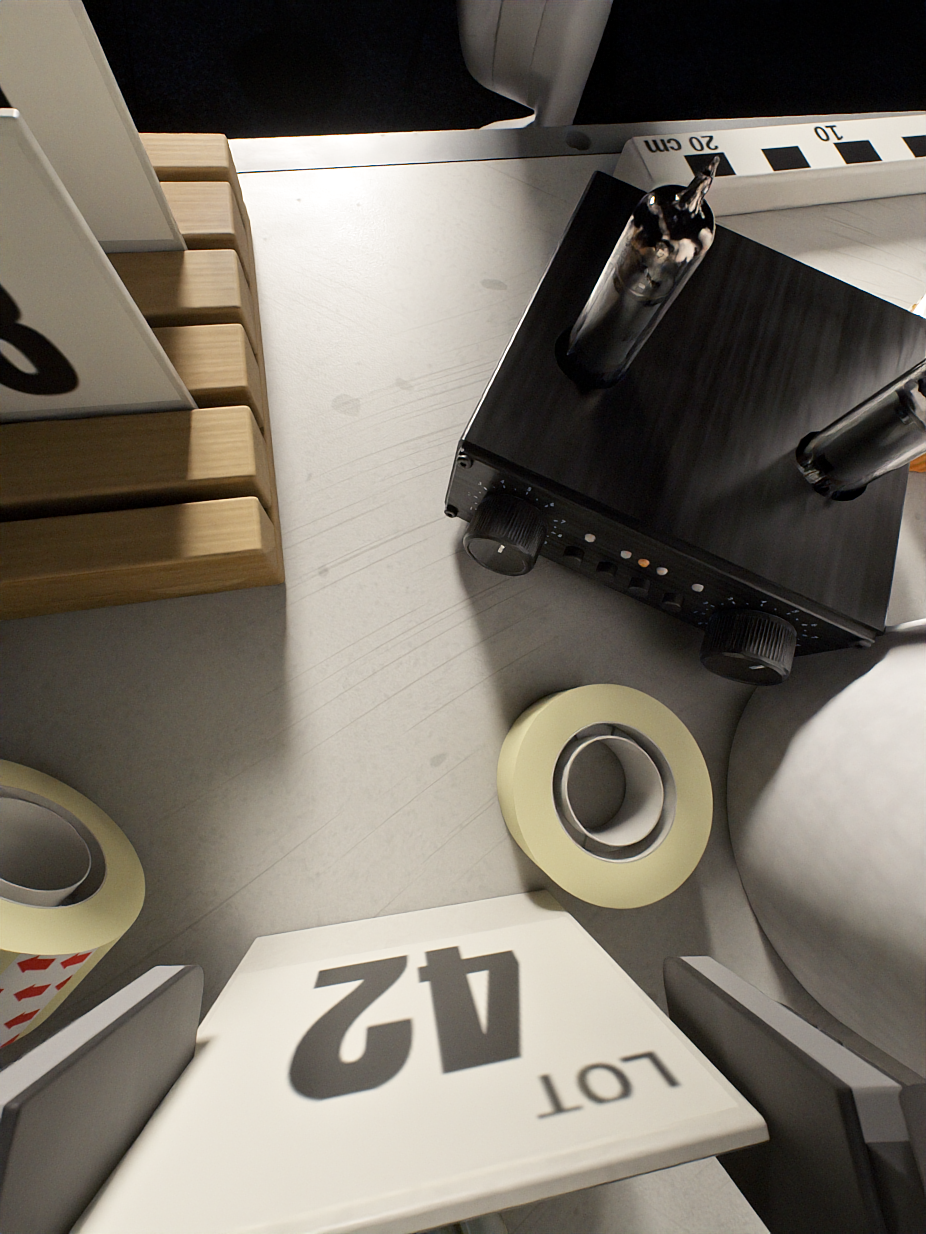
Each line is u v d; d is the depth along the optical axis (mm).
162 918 116
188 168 144
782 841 118
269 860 122
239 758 128
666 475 118
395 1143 55
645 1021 70
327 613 141
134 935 115
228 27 1162
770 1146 53
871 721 105
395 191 188
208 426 122
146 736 127
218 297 133
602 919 127
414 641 142
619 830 125
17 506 114
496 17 322
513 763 119
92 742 125
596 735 130
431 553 150
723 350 131
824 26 1461
